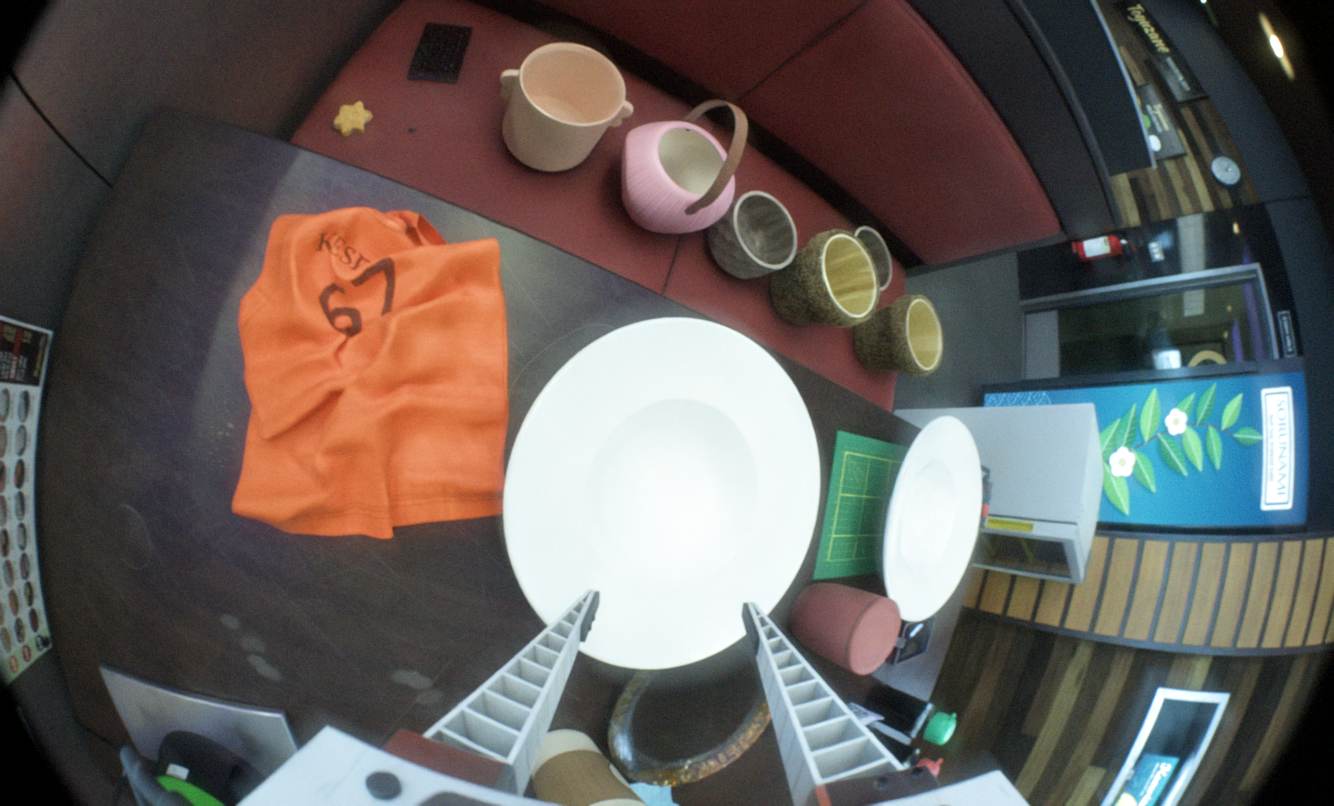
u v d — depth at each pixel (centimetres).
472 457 31.6
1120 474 122.7
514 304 34.3
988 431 128.7
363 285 27.2
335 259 25.9
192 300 21.2
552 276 35.8
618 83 54.8
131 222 16.9
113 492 15.7
